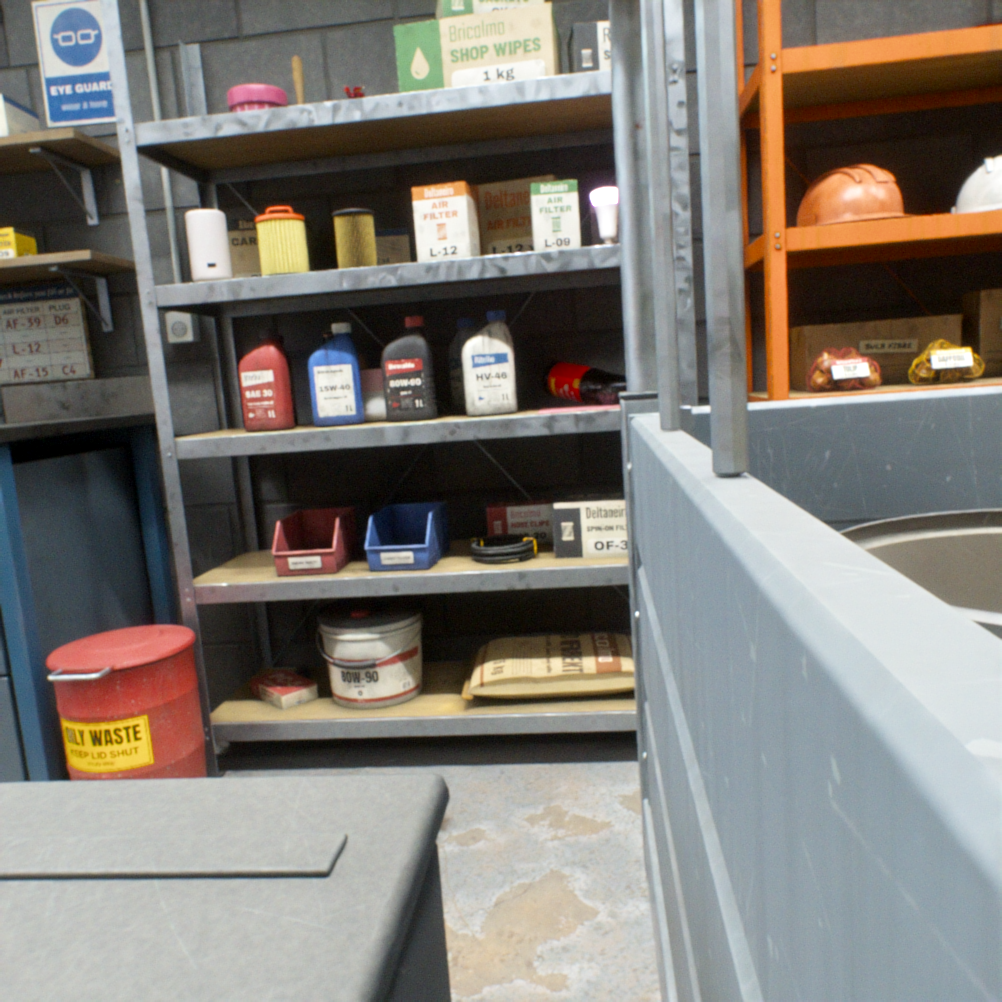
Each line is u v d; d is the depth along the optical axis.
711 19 0.255
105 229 2.288
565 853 1.622
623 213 0.652
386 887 0.275
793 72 1.675
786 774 0.145
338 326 1.938
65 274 2.138
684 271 1.751
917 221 1.694
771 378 1.767
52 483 1.990
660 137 0.457
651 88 0.454
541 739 2.134
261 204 2.237
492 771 1.981
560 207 1.824
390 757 2.096
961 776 0.079
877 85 1.904
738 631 0.188
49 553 1.965
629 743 2.074
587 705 1.969
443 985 0.334
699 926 0.321
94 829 0.327
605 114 1.970
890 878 0.093
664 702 0.446
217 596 1.974
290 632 2.416
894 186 1.785
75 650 1.757
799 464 0.672
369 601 2.189
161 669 1.728
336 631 2.022
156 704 1.723
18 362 2.359
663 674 0.442
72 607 2.039
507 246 2.026
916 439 0.660
